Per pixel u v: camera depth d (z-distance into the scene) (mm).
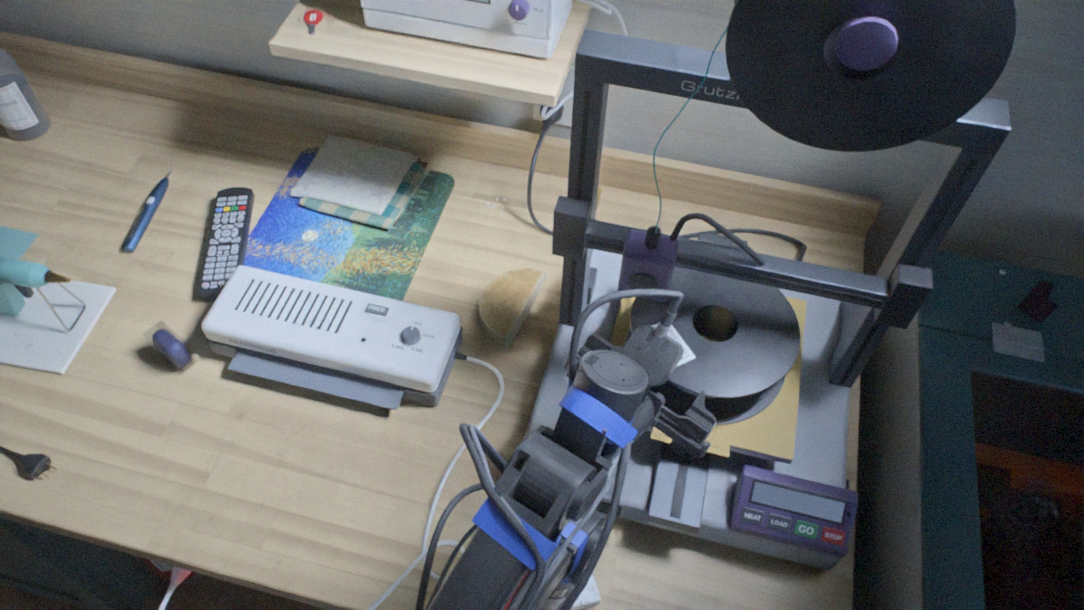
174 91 1451
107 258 1255
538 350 1170
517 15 985
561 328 1119
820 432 1031
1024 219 1249
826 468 1002
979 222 1275
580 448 728
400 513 1023
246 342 1098
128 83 1465
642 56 769
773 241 1300
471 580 672
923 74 616
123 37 1433
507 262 1265
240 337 1094
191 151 1396
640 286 899
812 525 929
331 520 1016
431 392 1085
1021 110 1110
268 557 987
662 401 817
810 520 933
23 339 1157
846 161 1249
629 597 967
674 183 1321
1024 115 1114
